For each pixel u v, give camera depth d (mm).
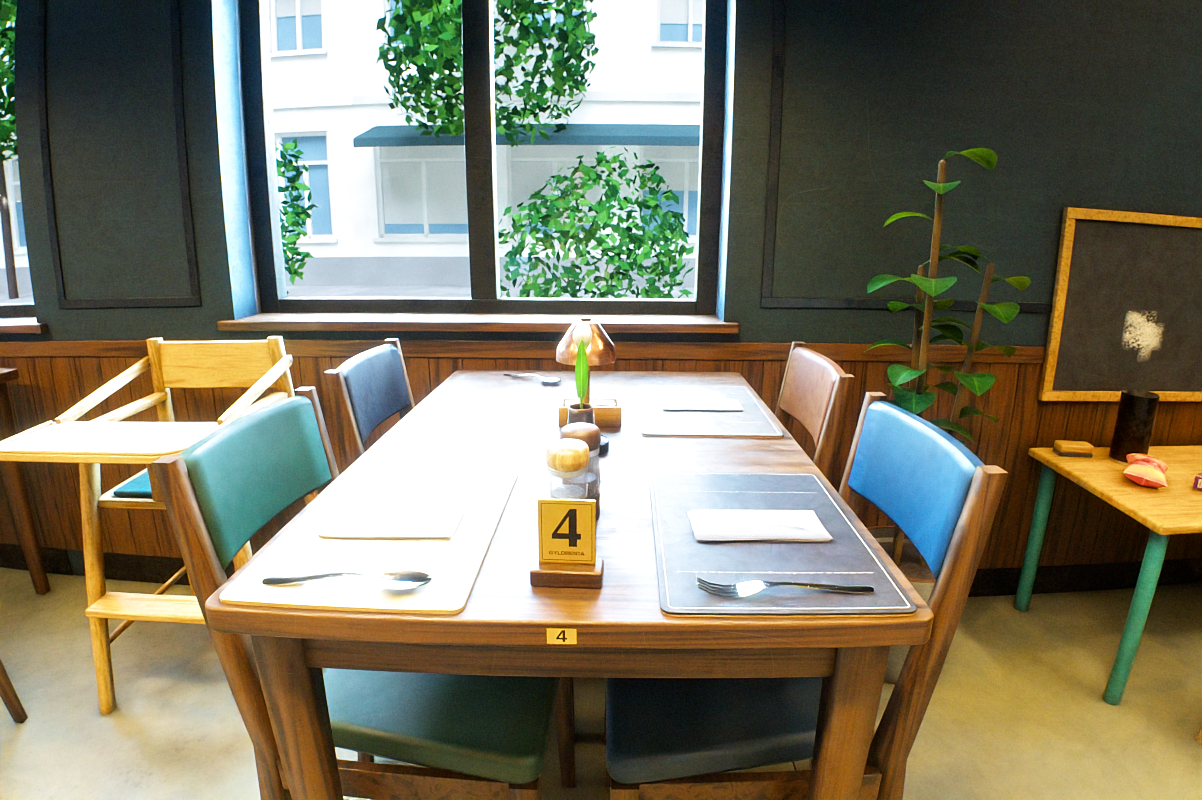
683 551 779
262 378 1511
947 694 1568
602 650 711
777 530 821
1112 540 1961
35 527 1980
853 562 753
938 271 1764
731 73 1681
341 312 1953
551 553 715
